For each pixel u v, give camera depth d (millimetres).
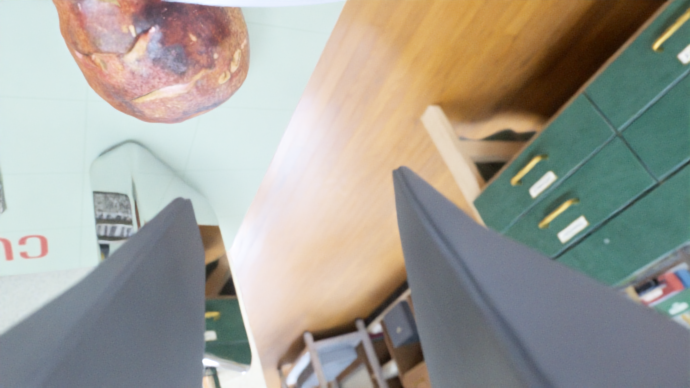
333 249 2551
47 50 183
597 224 1163
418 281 73
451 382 62
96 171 221
